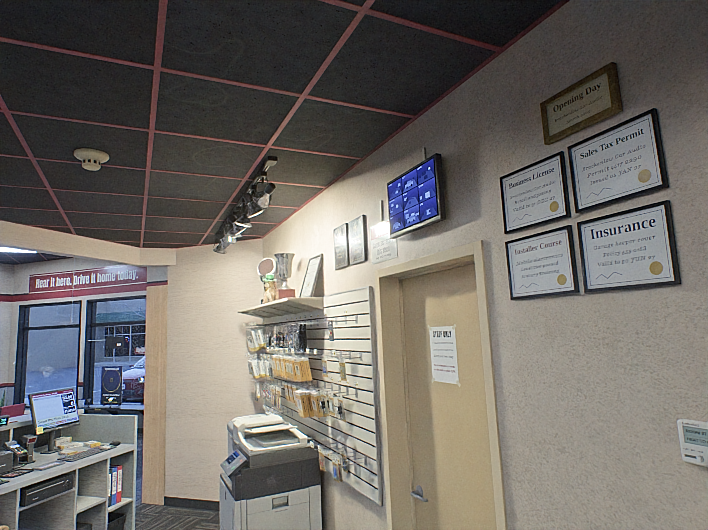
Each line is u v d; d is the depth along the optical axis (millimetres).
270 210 4001
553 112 1555
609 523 1357
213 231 4714
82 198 3428
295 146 2641
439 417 2339
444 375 2308
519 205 1694
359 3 1502
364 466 2742
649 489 1255
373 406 2660
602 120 1408
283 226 4426
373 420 2653
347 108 2214
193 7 1486
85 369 9734
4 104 2029
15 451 3409
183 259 5469
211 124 2318
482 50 1792
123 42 1646
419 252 2298
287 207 3918
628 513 1306
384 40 1702
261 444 3259
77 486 3477
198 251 5413
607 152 1382
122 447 3923
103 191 3288
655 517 1239
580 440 1451
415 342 2554
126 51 1699
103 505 3708
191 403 5187
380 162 2688
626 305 1326
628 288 1308
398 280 2695
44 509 3531
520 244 1686
